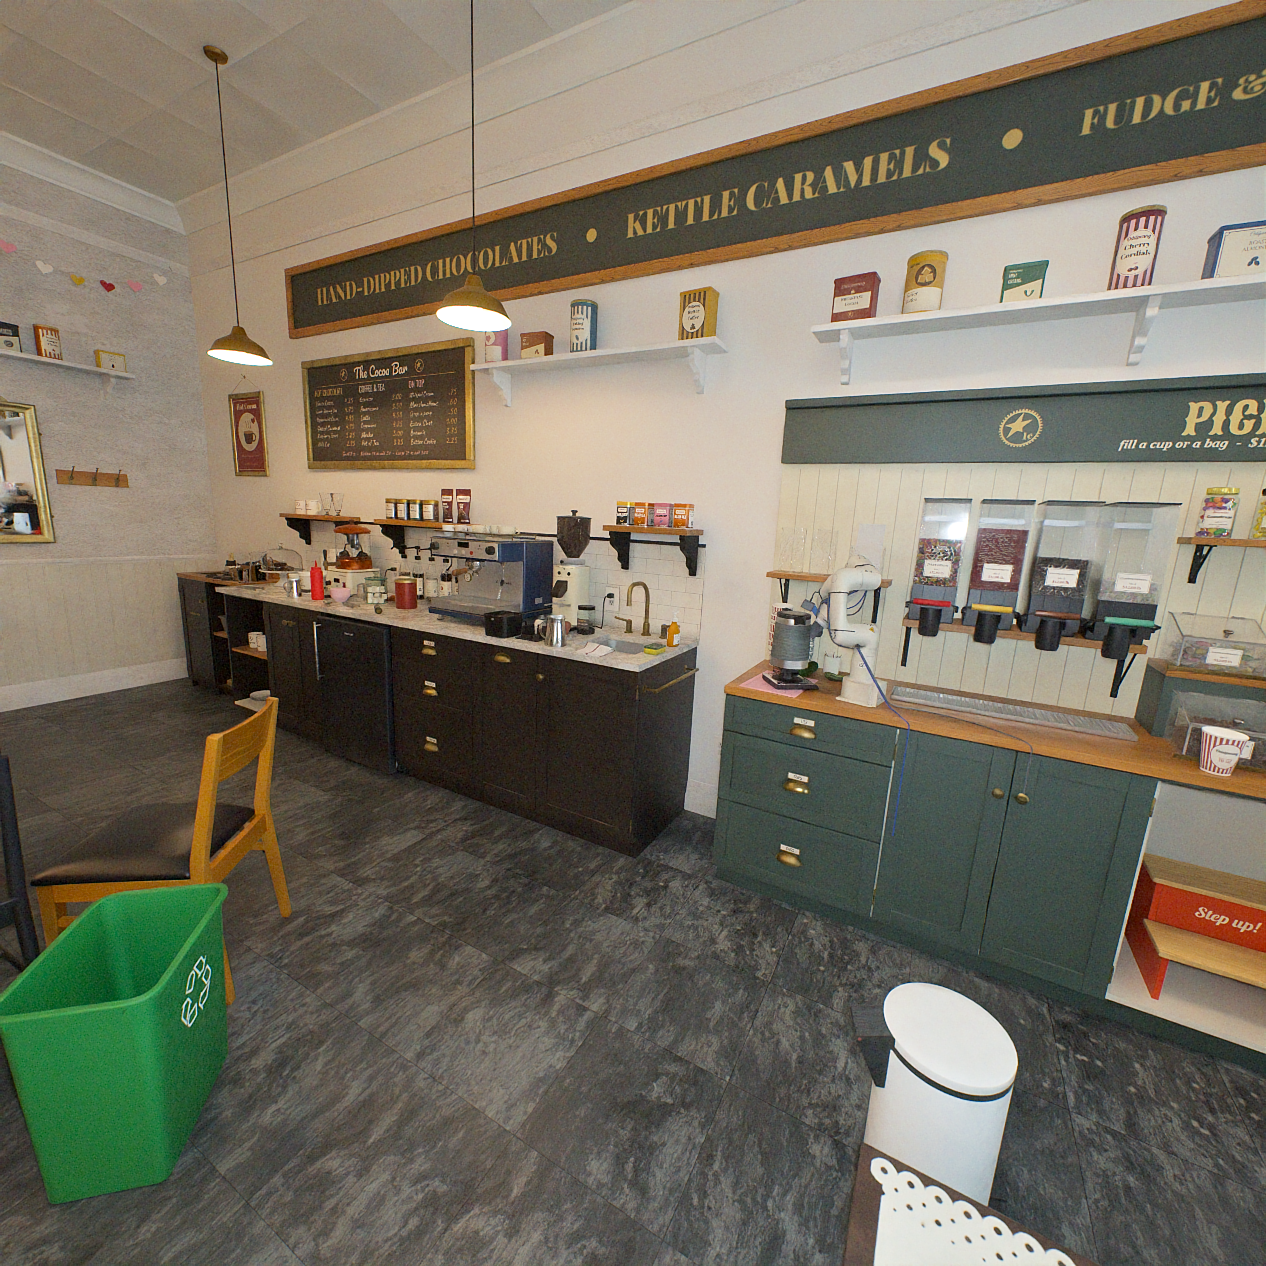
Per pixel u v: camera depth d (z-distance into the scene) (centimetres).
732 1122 145.9
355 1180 129.6
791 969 197.1
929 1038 122.6
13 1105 142.0
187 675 487.0
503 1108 146.7
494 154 300.8
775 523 258.6
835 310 222.4
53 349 381.0
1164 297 178.0
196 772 318.7
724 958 200.7
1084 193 189.7
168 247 437.9
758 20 231.5
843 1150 140.5
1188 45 174.3
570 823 263.4
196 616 442.3
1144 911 190.9
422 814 285.9
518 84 282.8
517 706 269.5
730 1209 127.4
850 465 237.1
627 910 222.9
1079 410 196.1
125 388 427.1
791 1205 128.7
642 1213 125.9
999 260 205.7
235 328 303.9
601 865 250.9
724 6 233.2
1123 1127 149.2
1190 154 177.6
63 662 417.7
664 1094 152.2
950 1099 115.2
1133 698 203.5
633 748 240.1
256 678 410.5
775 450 253.8
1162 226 176.8
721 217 248.2
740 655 276.3
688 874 247.4
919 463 224.8
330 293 374.7
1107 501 198.9
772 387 250.3
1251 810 193.2
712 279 255.9
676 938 209.2
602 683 243.8
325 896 222.9
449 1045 163.3
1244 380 174.2
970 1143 116.2
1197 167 176.1
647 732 248.7
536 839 268.6
